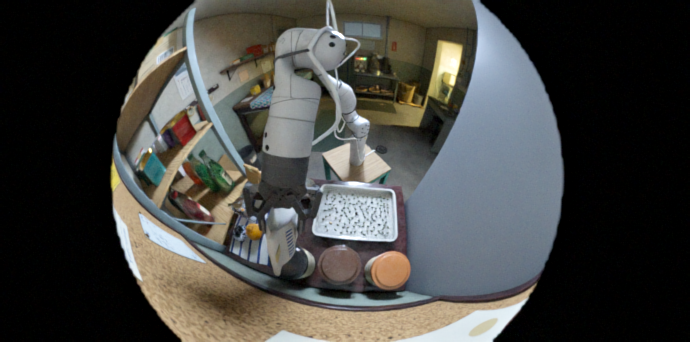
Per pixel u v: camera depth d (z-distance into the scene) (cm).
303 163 19.6
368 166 93.7
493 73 7.5
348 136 223.4
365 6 114.3
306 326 8.4
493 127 12.3
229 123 139.9
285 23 161.3
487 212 13.9
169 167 23.8
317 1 91.7
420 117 270.9
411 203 51.0
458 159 24.4
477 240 14.8
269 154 17.3
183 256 9.9
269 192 21.2
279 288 27.0
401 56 250.3
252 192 20.8
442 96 306.2
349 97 52.4
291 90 14.6
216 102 107.5
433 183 36.0
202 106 30.3
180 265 6.8
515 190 7.8
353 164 94.0
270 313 9.2
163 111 39.0
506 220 8.9
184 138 28.5
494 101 10.3
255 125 197.8
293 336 5.6
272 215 26.9
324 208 57.1
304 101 15.8
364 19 181.3
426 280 27.1
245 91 152.1
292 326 7.7
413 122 254.8
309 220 54.2
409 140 218.0
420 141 217.3
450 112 149.9
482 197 15.9
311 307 15.3
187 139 30.1
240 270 30.1
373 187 62.6
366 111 275.8
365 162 95.9
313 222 50.7
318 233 48.2
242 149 170.1
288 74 14.0
